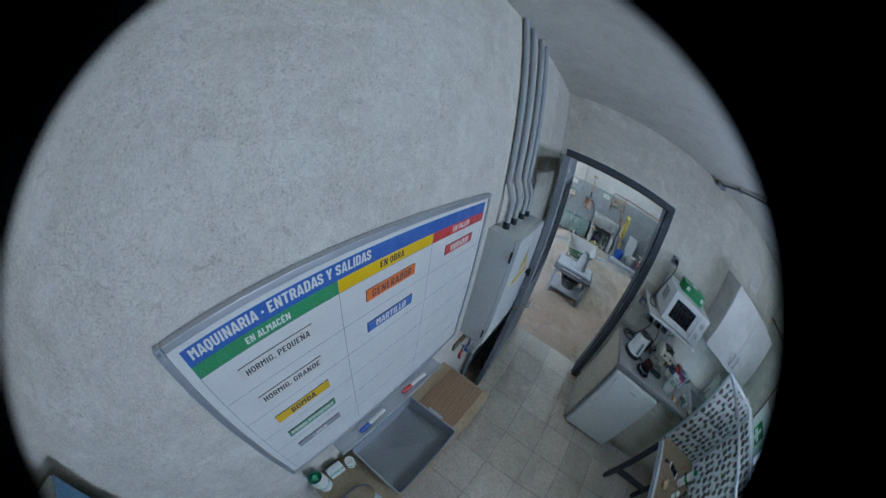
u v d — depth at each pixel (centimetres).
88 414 15.2
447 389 131.8
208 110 16.2
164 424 30.0
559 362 242.4
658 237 106.0
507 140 68.9
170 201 19.2
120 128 8.5
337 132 30.8
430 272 73.0
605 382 143.6
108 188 11.4
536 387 220.7
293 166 29.5
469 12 24.3
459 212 67.5
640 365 122.0
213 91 15.0
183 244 23.4
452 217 66.1
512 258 92.8
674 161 62.8
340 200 38.9
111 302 17.2
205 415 37.6
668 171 72.5
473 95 44.7
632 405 125.0
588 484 138.9
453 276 87.7
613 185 415.7
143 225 17.7
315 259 39.9
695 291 76.9
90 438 15.1
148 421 26.8
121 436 21.8
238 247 30.0
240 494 58.8
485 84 44.7
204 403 34.6
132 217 16.0
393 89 31.5
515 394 216.3
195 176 20.2
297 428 62.1
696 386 97.0
